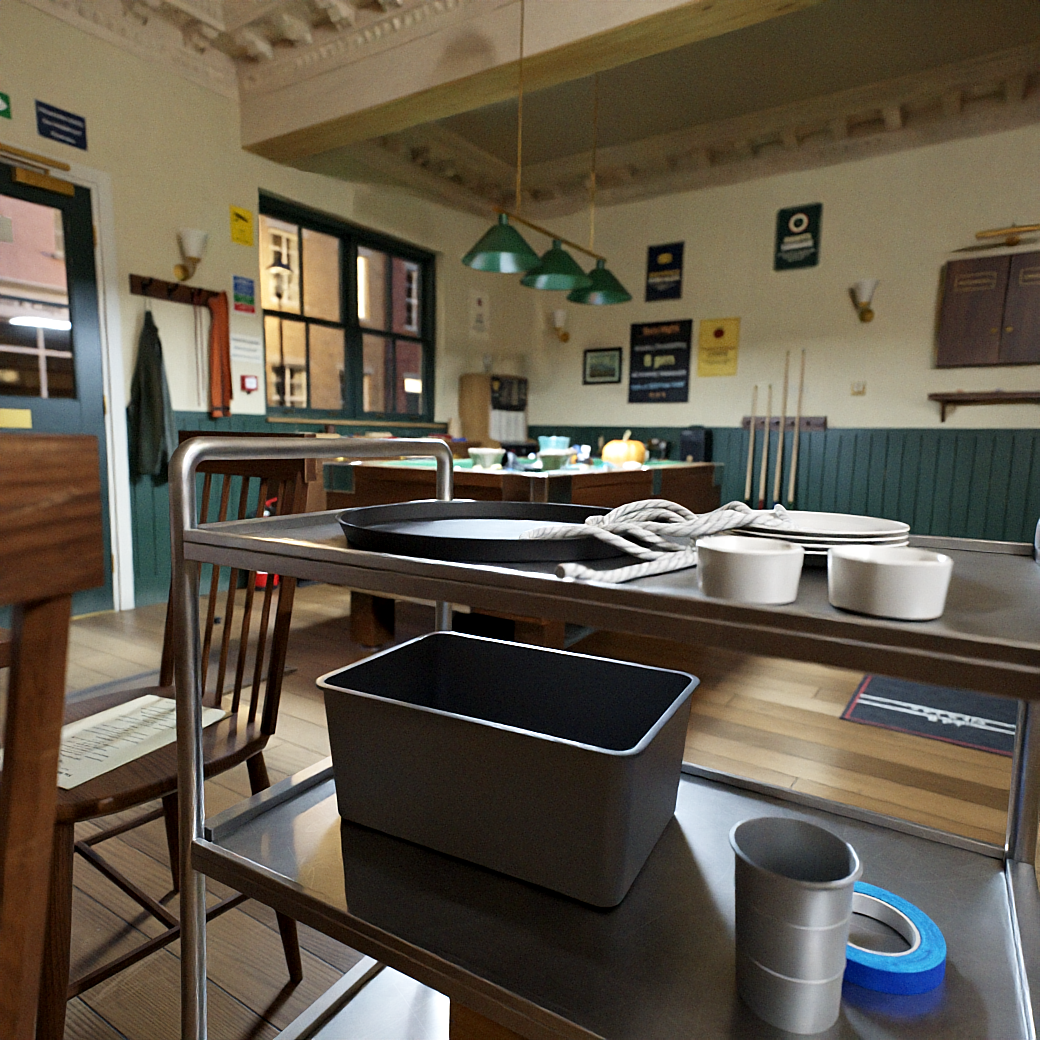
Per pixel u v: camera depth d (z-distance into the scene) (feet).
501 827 2.299
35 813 1.273
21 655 1.208
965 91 13.920
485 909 2.173
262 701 8.354
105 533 12.093
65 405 11.437
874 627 1.306
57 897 3.211
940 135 14.644
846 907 1.739
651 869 2.390
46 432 11.249
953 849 2.571
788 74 13.981
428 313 18.781
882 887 2.339
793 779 6.727
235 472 4.376
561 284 11.542
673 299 17.972
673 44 9.696
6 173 10.593
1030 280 13.826
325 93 12.277
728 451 17.564
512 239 9.518
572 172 18.296
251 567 2.160
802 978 1.738
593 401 19.452
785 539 2.037
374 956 2.041
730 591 1.595
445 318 18.776
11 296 10.770
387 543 2.135
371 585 1.921
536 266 10.129
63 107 11.125
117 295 11.895
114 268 11.827
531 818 2.238
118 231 11.886
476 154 17.756
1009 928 2.174
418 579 1.837
